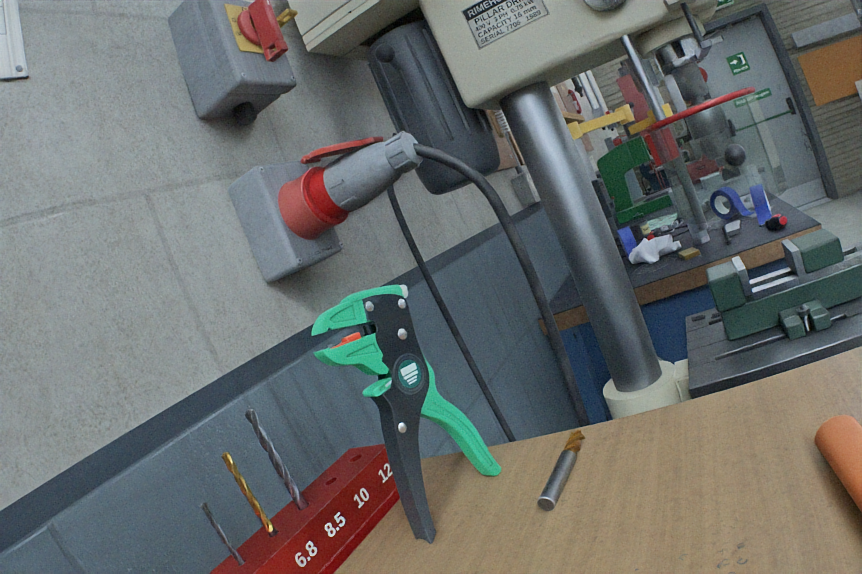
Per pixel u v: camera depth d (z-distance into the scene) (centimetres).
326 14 66.0
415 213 89.5
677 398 74.8
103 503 30.8
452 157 47.6
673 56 61.2
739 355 64.1
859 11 337.1
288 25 71.5
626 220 221.7
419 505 32.4
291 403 52.5
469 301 96.9
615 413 77.4
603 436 37.3
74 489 29.0
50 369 30.5
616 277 73.0
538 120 69.3
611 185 222.9
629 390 76.1
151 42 46.9
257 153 59.0
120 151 41.3
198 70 49.3
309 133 69.4
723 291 67.2
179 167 47.7
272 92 54.7
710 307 113.7
